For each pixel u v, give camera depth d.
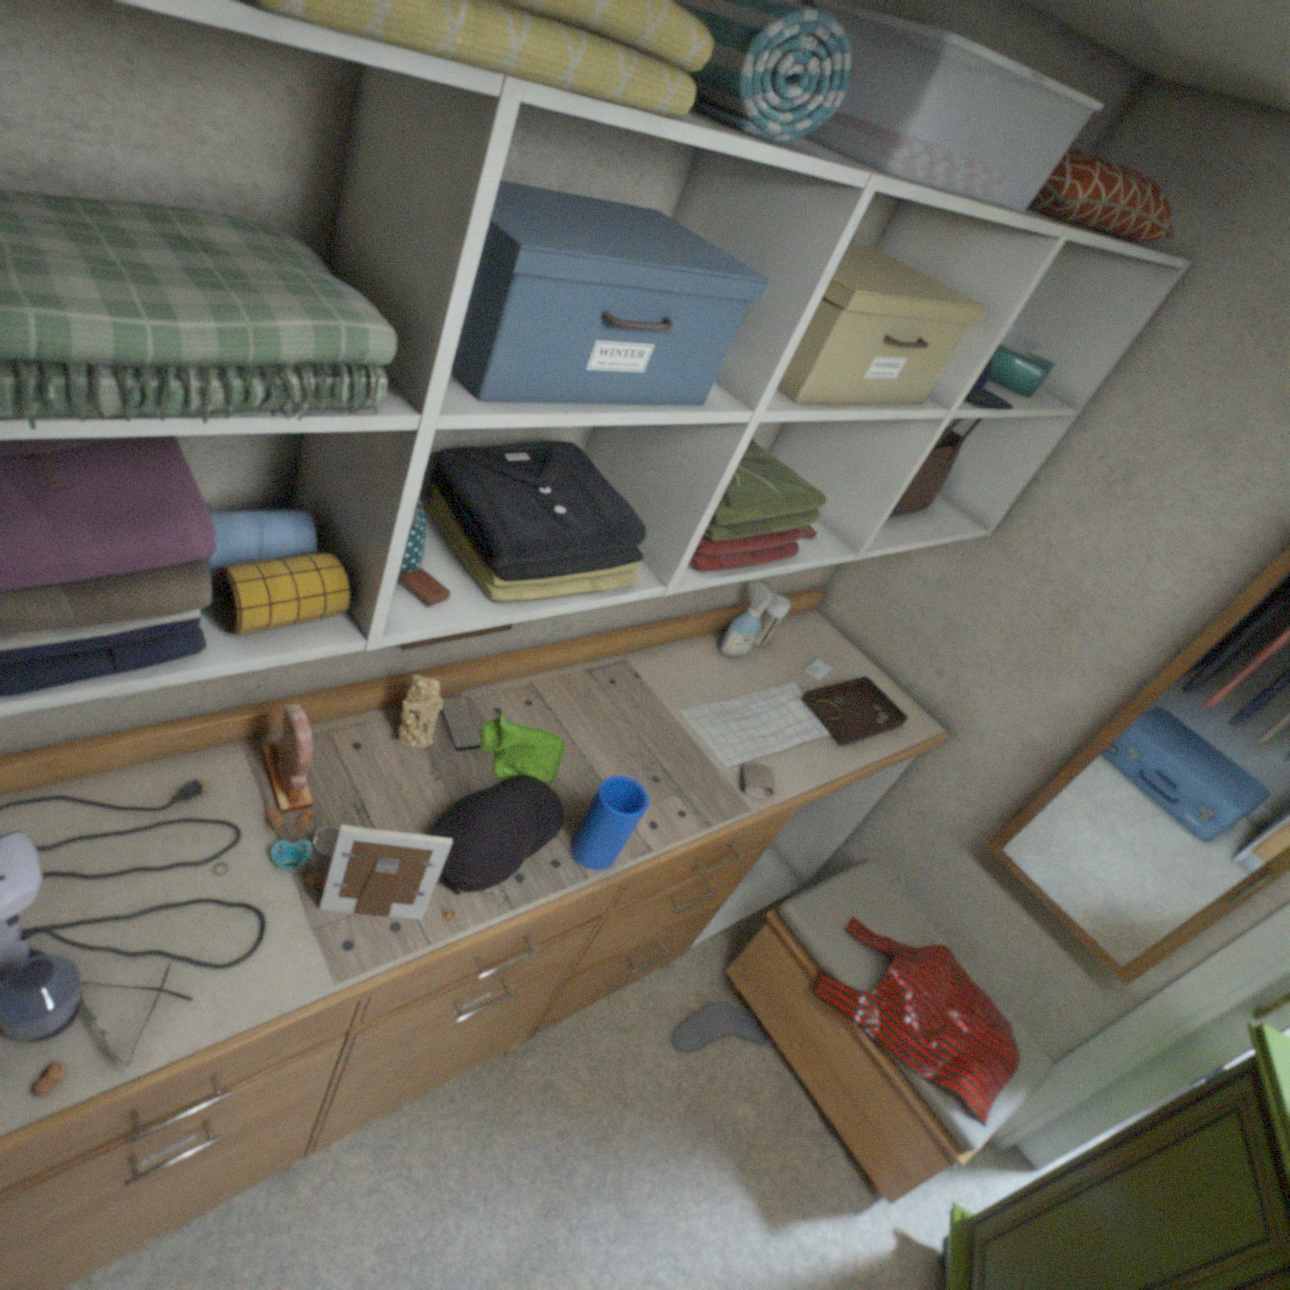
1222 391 1.646
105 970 1.147
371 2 0.599
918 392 1.464
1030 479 1.939
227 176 0.934
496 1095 1.944
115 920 1.203
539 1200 1.803
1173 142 1.669
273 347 0.765
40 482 0.871
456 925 1.349
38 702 0.876
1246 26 1.003
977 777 2.139
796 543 1.601
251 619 0.995
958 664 2.150
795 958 2.094
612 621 1.974
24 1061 1.040
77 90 0.817
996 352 1.770
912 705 2.223
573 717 1.814
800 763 1.908
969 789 2.160
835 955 2.012
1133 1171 1.516
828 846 2.499
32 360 0.675
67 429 0.711
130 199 0.899
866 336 1.273
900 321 1.296
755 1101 2.108
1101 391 1.819
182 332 0.716
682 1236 1.827
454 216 0.803
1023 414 1.695
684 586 1.423
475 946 1.345
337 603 1.064
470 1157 1.830
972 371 1.477
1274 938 1.659
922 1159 1.855
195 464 1.142
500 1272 1.686
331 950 1.258
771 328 1.168
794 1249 1.870
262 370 0.784
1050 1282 1.558
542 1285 1.689
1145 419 1.757
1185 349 1.688
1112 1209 1.514
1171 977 1.827
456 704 1.725
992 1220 1.800
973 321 1.397
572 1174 1.861
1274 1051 1.360
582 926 1.638
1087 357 1.801
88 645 0.904
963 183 1.222
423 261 0.861
